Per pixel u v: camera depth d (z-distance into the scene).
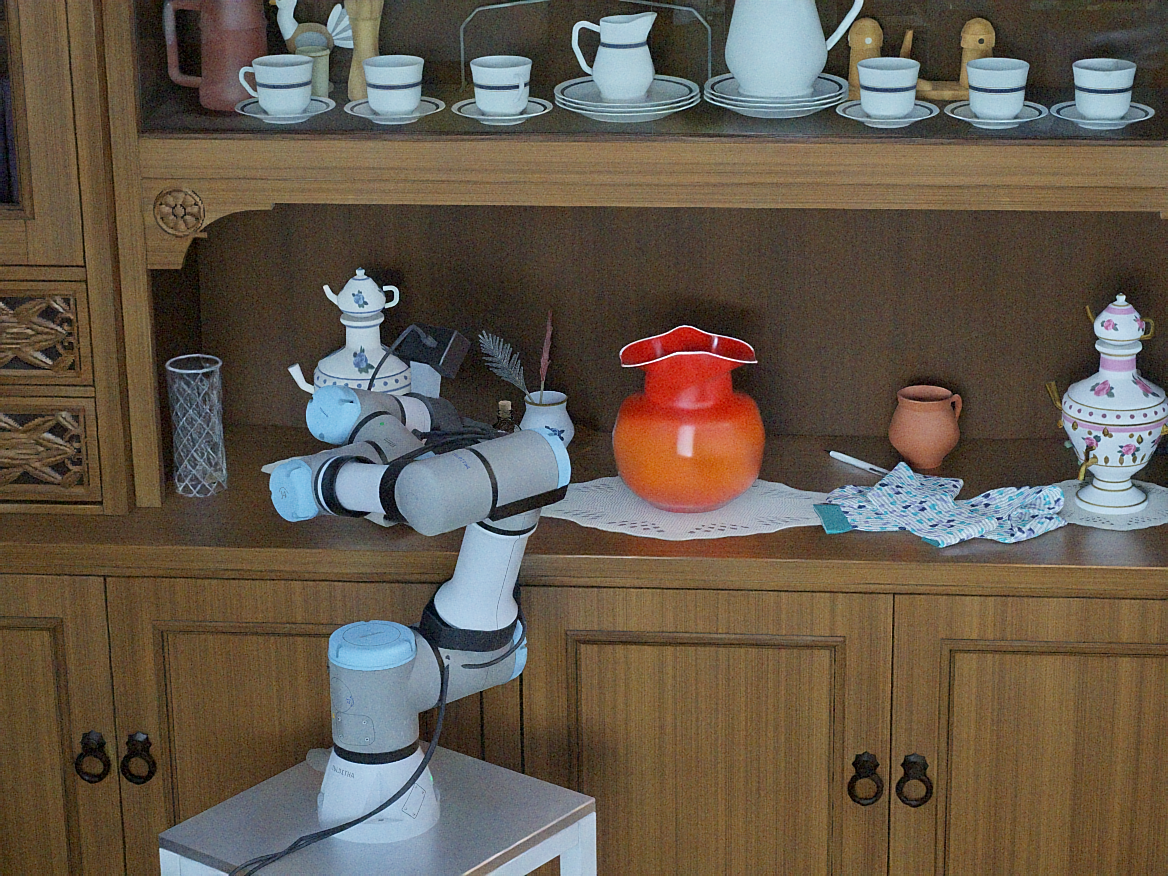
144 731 3.405
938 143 3.215
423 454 3.070
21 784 3.444
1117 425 3.313
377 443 3.067
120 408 3.372
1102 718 3.283
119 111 3.288
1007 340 3.590
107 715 3.403
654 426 3.328
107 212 3.297
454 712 3.358
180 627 3.350
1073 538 3.300
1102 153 3.195
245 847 2.980
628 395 3.411
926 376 3.615
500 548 2.949
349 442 3.112
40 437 3.390
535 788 3.101
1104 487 3.382
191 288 3.630
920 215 3.549
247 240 3.643
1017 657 3.269
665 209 3.578
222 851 2.972
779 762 3.339
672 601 3.287
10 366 3.369
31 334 3.350
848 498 3.405
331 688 2.981
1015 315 3.578
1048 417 3.617
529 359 3.658
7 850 3.474
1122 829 3.325
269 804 3.074
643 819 3.379
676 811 3.372
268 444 3.653
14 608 3.370
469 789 3.101
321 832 2.961
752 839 3.374
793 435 3.657
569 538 3.324
